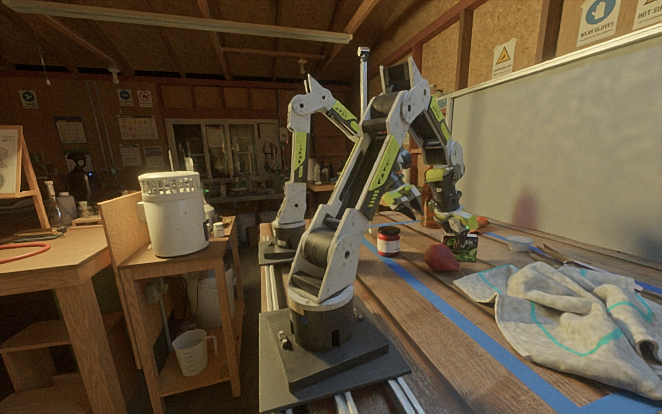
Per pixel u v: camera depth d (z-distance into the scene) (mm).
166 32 2801
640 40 647
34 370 1195
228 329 1233
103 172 3302
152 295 1268
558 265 630
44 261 892
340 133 4201
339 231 334
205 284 1556
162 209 1041
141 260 1083
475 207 1197
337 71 3859
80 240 1122
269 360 341
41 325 1216
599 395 306
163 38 2767
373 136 443
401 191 741
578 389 315
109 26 2647
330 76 3969
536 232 911
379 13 2860
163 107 3477
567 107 810
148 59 3179
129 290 1072
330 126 4218
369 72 3360
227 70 3420
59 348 1708
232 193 3213
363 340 351
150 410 1263
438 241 851
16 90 2991
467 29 1884
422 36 2300
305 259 371
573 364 325
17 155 1105
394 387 302
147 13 1890
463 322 444
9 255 963
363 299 525
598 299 424
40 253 974
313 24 2913
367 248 808
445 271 636
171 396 1335
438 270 620
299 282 348
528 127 930
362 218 367
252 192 3378
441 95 2151
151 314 1296
